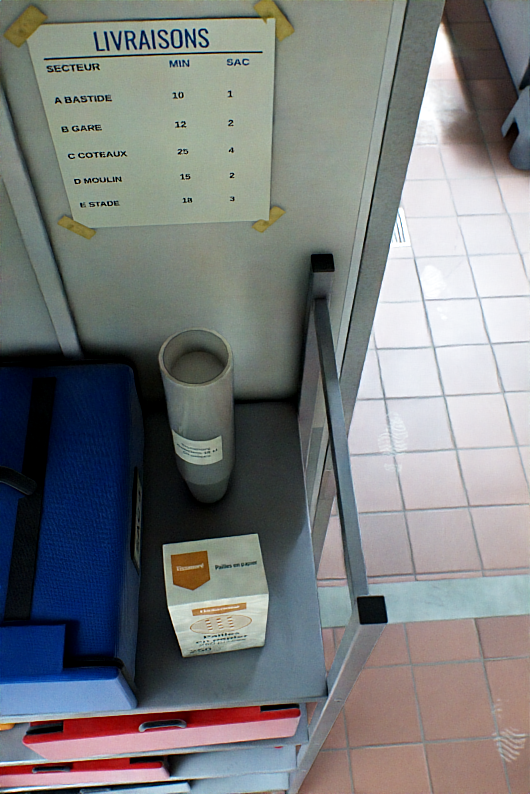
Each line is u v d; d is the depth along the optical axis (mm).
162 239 900
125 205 848
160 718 1142
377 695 2233
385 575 2413
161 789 1808
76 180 813
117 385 1016
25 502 930
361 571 787
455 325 2900
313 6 673
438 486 2567
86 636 856
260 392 1193
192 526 1099
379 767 2138
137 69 710
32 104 736
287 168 823
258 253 931
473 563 2436
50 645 839
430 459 2616
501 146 3389
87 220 862
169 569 845
